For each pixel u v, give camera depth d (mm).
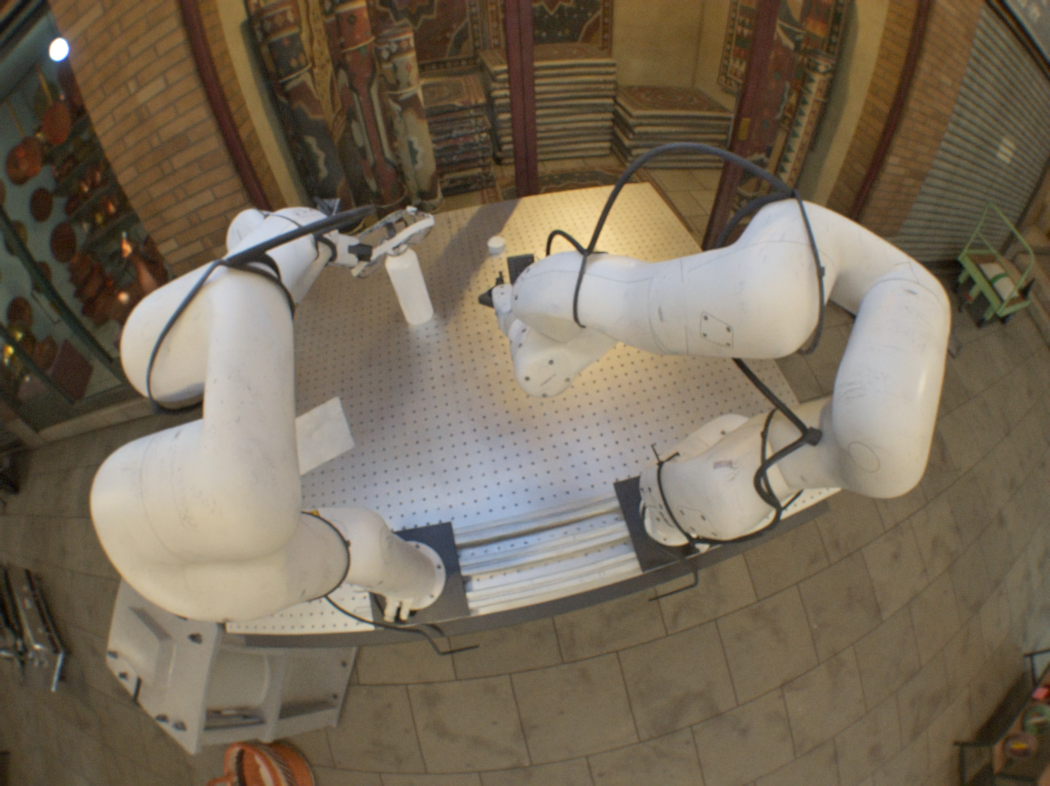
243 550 168
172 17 515
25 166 584
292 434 228
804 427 302
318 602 672
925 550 1355
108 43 424
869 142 1566
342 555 360
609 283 372
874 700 1003
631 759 1063
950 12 629
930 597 1211
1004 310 1755
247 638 611
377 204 2028
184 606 182
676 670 1260
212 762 847
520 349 520
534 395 527
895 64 1121
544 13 2400
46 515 1386
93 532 1421
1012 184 1629
